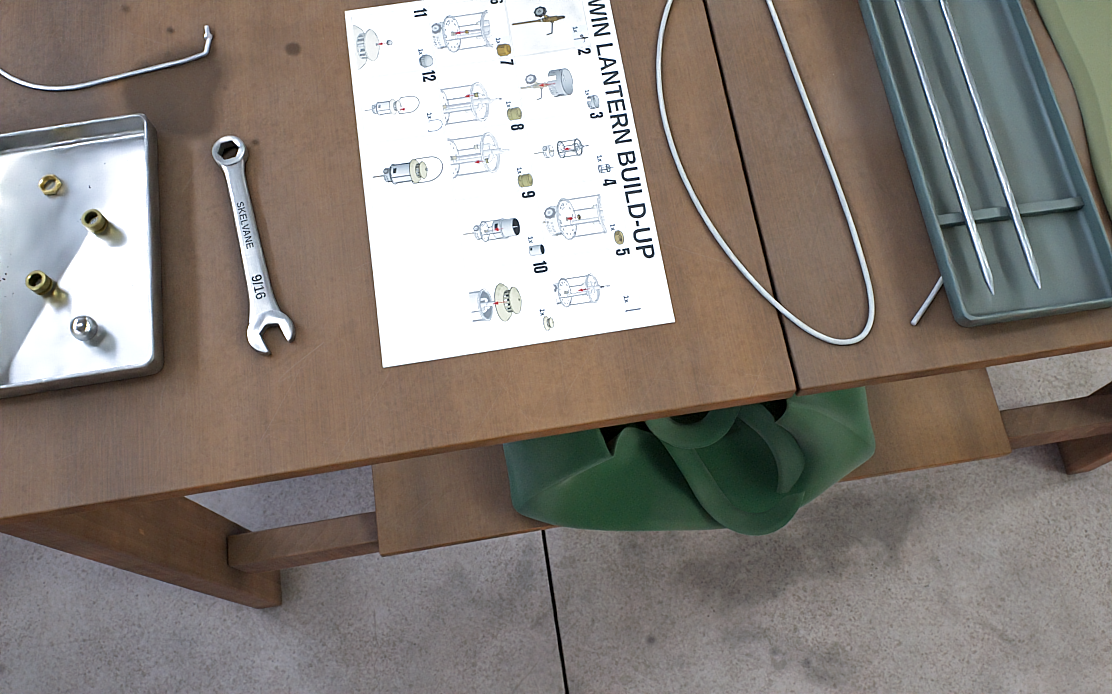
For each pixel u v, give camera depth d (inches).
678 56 31.76
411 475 51.13
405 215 30.05
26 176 30.53
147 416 28.15
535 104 31.24
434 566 60.03
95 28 32.38
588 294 29.15
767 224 29.83
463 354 28.60
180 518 45.25
